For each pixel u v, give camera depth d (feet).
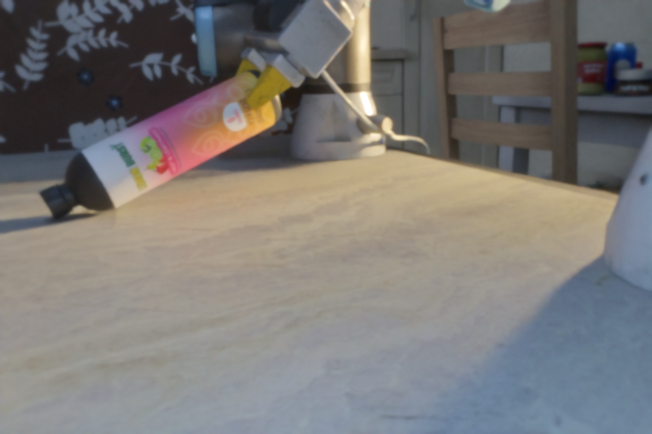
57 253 1.216
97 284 1.024
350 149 2.357
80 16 2.887
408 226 1.331
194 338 0.800
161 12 3.022
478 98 8.653
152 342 0.792
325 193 1.723
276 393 0.655
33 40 2.835
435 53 4.674
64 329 0.843
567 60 3.573
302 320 0.846
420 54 8.149
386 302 0.901
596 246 1.139
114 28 2.956
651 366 0.685
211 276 1.045
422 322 0.825
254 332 0.812
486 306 0.873
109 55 2.975
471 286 0.954
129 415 0.622
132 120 3.086
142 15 2.991
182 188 1.877
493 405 0.618
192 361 0.735
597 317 0.822
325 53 1.588
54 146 2.973
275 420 0.604
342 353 0.743
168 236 1.317
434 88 8.330
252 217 1.465
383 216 1.430
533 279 0.976
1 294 0.991
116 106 3.041
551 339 0.761
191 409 0.630
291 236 1.282
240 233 1.321
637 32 6.559
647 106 3.940
